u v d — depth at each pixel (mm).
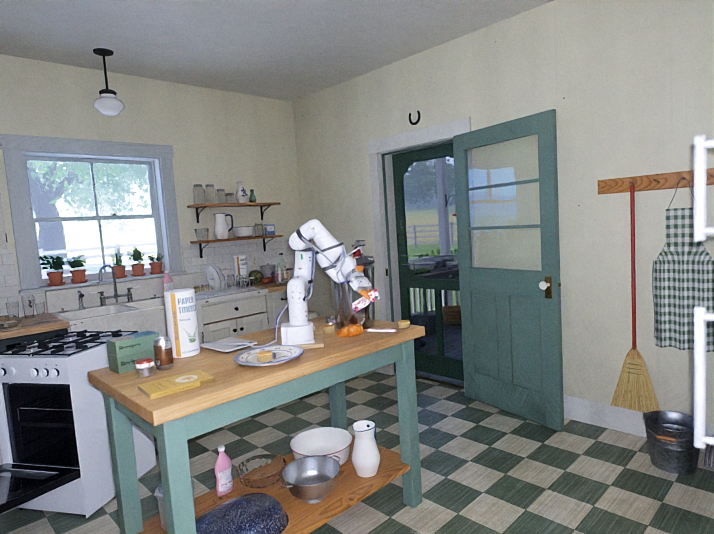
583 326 3109
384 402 3742
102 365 2550
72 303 3593
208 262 4385
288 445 3106
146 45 3302
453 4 2976
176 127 4158
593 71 2897
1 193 3306
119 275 3834
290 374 1745
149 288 3989
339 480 2224
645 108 2723
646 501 2273
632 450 2758
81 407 2407
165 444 1468
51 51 3300
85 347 2473
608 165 2895
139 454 2793
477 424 3237
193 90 4259
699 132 2556
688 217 2586
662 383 2815
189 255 4256
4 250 3318
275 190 4892
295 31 3229
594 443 2869
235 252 4577
